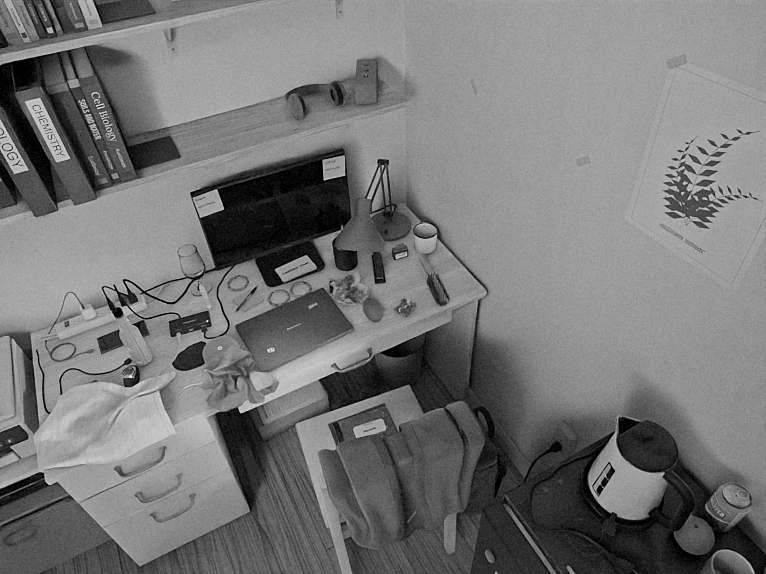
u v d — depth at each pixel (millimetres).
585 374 1611
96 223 1741
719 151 993
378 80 1824
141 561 1968
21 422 1578
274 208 1839
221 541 2086
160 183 1759
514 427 2164
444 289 1868
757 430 1140
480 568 1473
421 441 1326
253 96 1727
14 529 1773
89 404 1580
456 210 1952
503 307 1901
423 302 1882
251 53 1644
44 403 1646
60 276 1793
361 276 1982
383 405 1943
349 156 2036
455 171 1861
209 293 1950
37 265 1735
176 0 1350
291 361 1727
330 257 2059
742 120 936
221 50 1599
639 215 1212
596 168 1279
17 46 1193
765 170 932
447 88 1721
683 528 1183
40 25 1201
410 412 1925
